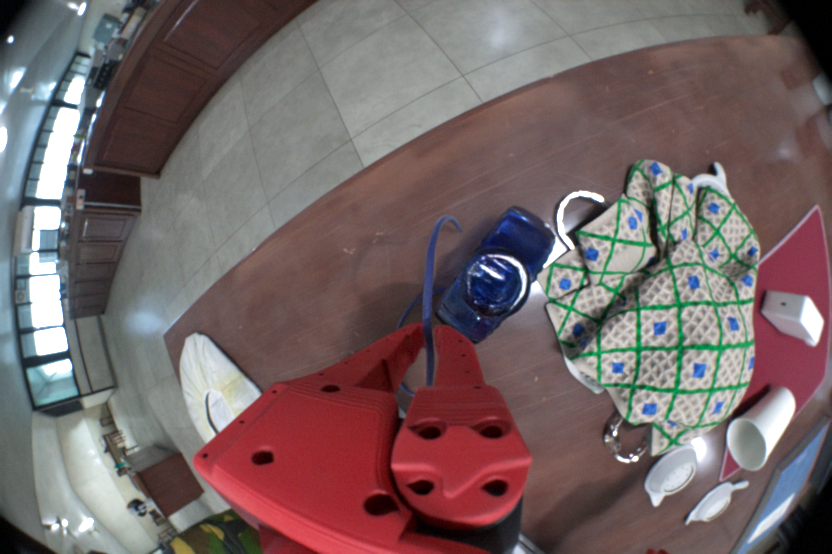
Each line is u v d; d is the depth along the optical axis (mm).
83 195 1388
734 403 84
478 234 239
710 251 133
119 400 3786
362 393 50
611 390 158
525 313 230
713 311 103
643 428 188
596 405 208
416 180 255
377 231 272
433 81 1003
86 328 3254
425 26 981
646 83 160
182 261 1739
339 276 291
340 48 1145
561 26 764
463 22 918
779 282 105
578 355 177
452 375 72
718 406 90
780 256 102
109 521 2811
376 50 1077
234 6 908
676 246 141
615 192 192
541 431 228
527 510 234
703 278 116
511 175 225
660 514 164
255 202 1385
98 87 883
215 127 1535
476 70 935
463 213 243
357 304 286
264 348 343
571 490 216
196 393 412
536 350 228
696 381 101
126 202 1951
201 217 1603
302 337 316
